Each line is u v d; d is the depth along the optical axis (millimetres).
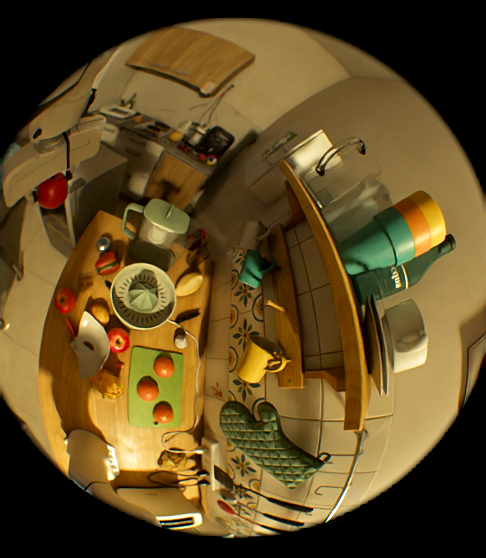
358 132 309
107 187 613
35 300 508
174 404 397
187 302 613
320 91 611
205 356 568
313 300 330
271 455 167
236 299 549
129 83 422
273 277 430
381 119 203
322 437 169
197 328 597
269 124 1105
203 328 615
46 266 645
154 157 995
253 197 751
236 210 850
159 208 387
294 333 320
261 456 178
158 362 419
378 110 198
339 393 201
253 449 199
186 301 611
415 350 66
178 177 1210
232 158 1494
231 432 260
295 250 421
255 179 502
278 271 423
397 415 90
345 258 166
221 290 650
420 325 79
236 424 264
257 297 473
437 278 119
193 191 1360
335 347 251
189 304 615
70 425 121
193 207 1975
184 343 495
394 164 206
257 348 284
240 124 1121
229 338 505
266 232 441
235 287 579
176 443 319
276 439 186
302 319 335
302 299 354
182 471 246
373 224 137
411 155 147
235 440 240
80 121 62
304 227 420
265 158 438
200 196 1975
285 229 465
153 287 376
